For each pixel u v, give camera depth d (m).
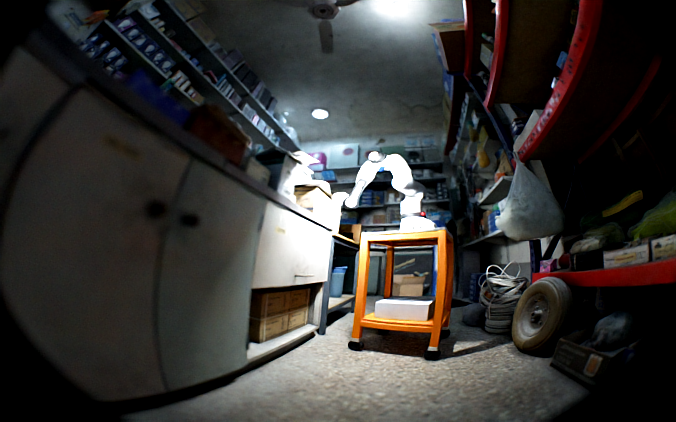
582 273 0.394
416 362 0.557
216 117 0.470
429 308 0.762
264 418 0.175
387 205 3.401
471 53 1.264
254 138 3.008
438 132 3.929
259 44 2.329
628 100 0.318
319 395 0.328
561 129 0.704
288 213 0.800
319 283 1.060
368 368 0.536
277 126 3.304
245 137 0.575
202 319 0.347
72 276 0.134
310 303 1.022
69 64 0.110
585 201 0.891
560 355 0.212
